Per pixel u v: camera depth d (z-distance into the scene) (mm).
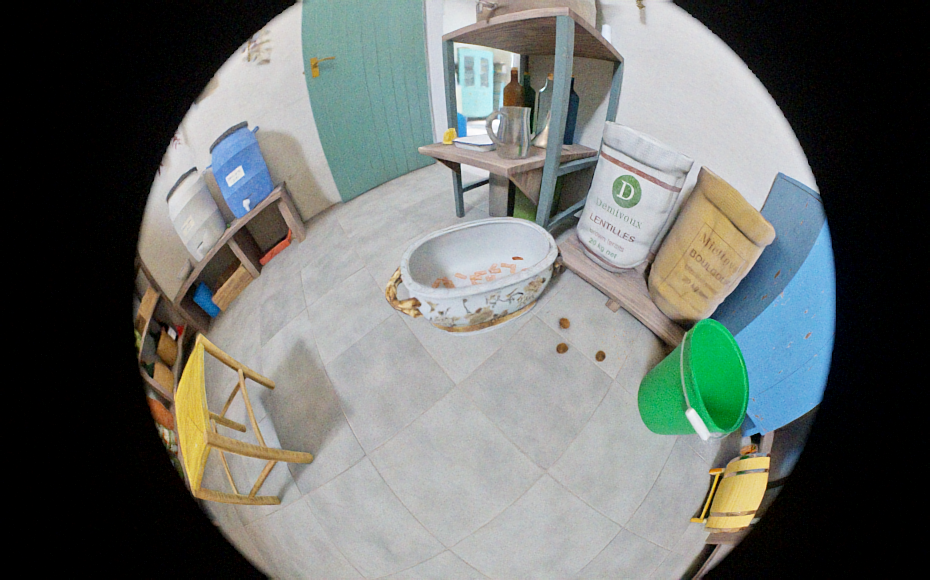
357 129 872
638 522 217
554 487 327
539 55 459
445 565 198
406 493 318
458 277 638
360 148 978
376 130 969
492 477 351
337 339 552
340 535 202
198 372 121
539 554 216
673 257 415
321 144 771
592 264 648
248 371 329
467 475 354
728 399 230
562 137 388
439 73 937
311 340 545
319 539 167
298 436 355
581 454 368
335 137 802
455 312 454
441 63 871
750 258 204
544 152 489
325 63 383
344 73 524
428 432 413
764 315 170
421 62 767
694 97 197
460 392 473
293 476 275
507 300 472
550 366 508
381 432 404
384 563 175
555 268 556
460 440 404
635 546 165
